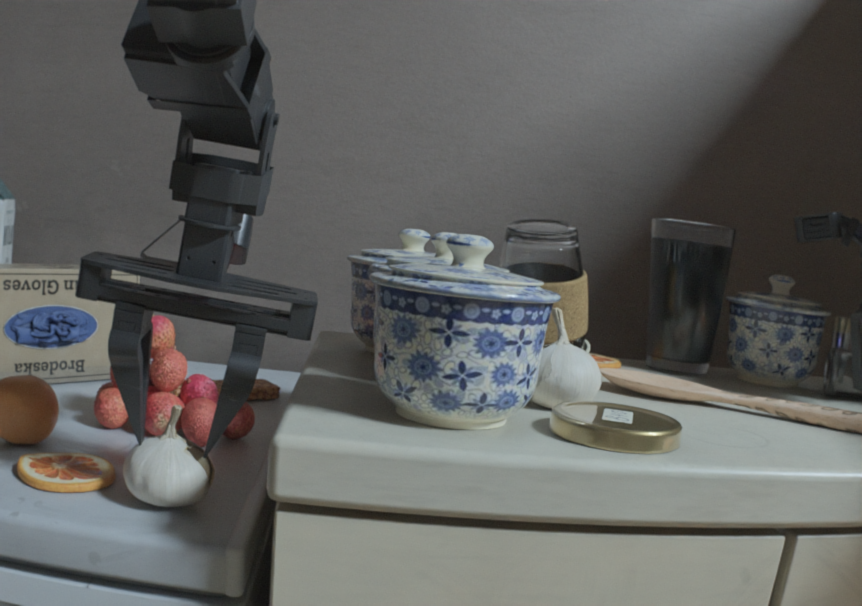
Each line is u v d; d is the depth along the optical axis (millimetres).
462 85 1041
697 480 424
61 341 773
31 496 471
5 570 445
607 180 1067
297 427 429
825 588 445
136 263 486
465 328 438
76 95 1013
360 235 1058
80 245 1039
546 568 431
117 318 468
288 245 1055
